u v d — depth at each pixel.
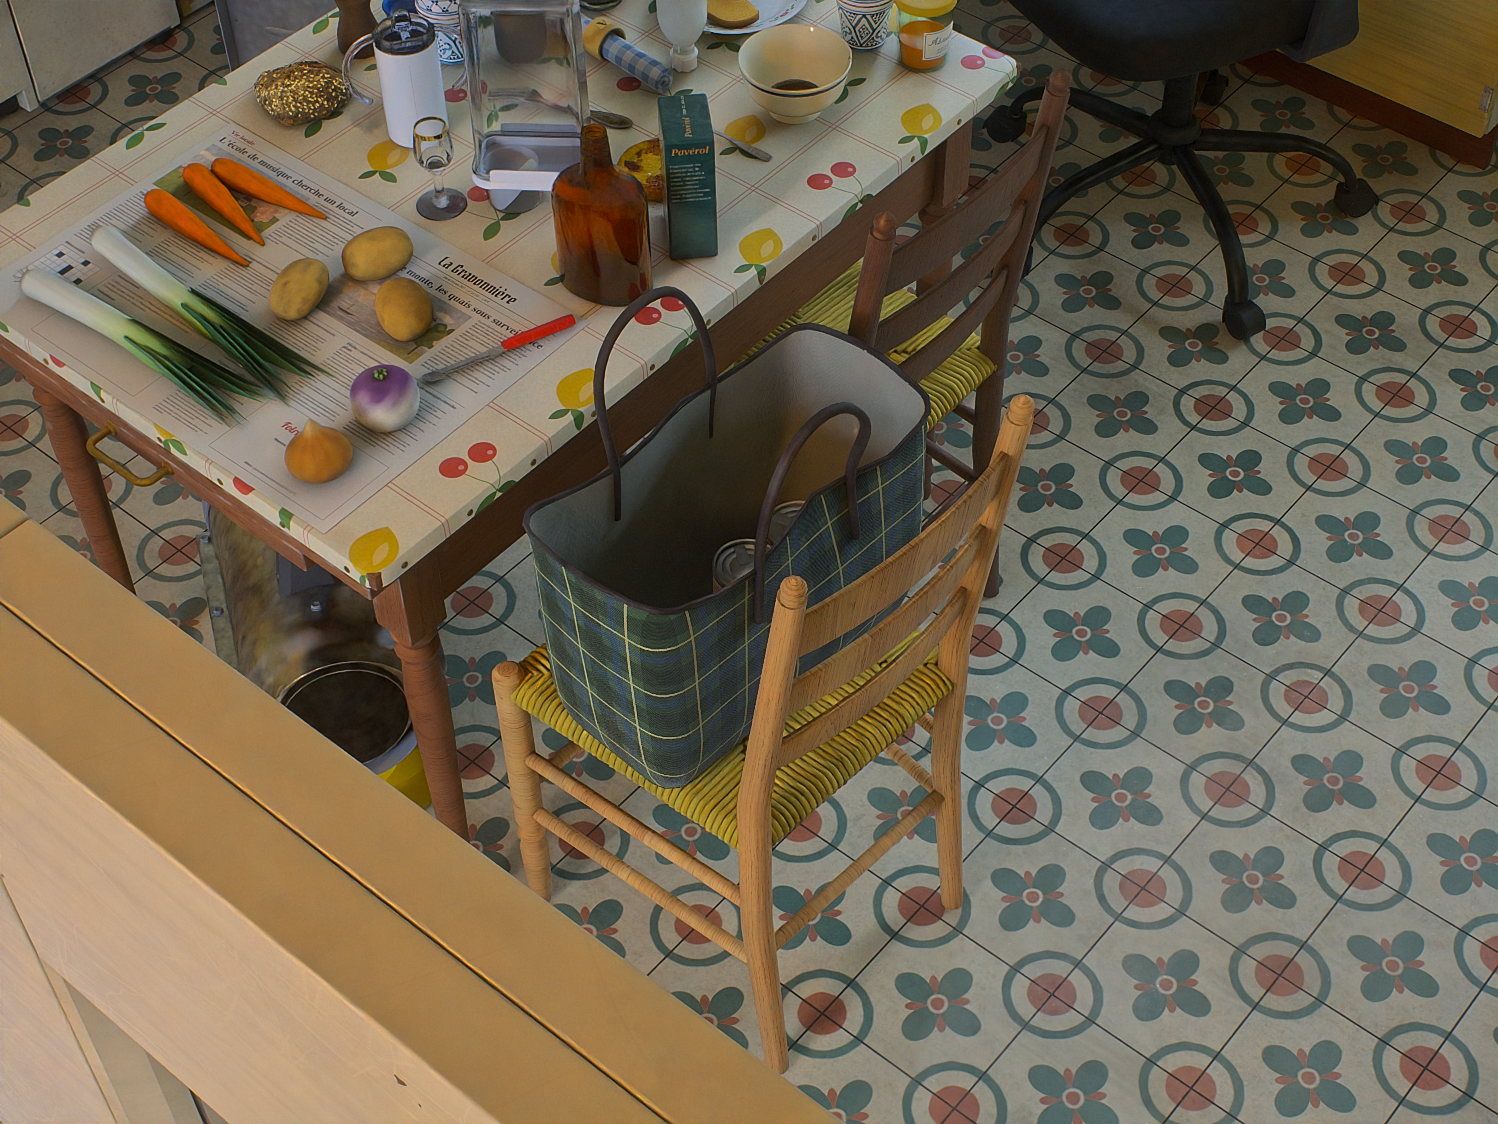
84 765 0.438
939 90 2.706
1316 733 2.986
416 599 2.329
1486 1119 2.607
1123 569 3.186
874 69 2.736
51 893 0.507
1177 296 3.573
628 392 2.395
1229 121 3.874
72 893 0.494
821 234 2.557
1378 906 2.803
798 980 2.744
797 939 2.784
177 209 2.533
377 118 2.685
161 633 0.460
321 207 2.573
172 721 0.445
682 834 2.892
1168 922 2.792
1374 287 3.581
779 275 2.628
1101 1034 2.688
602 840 2.887
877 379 2.380
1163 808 2.908
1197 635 3.102
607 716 2.327
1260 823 2.890
